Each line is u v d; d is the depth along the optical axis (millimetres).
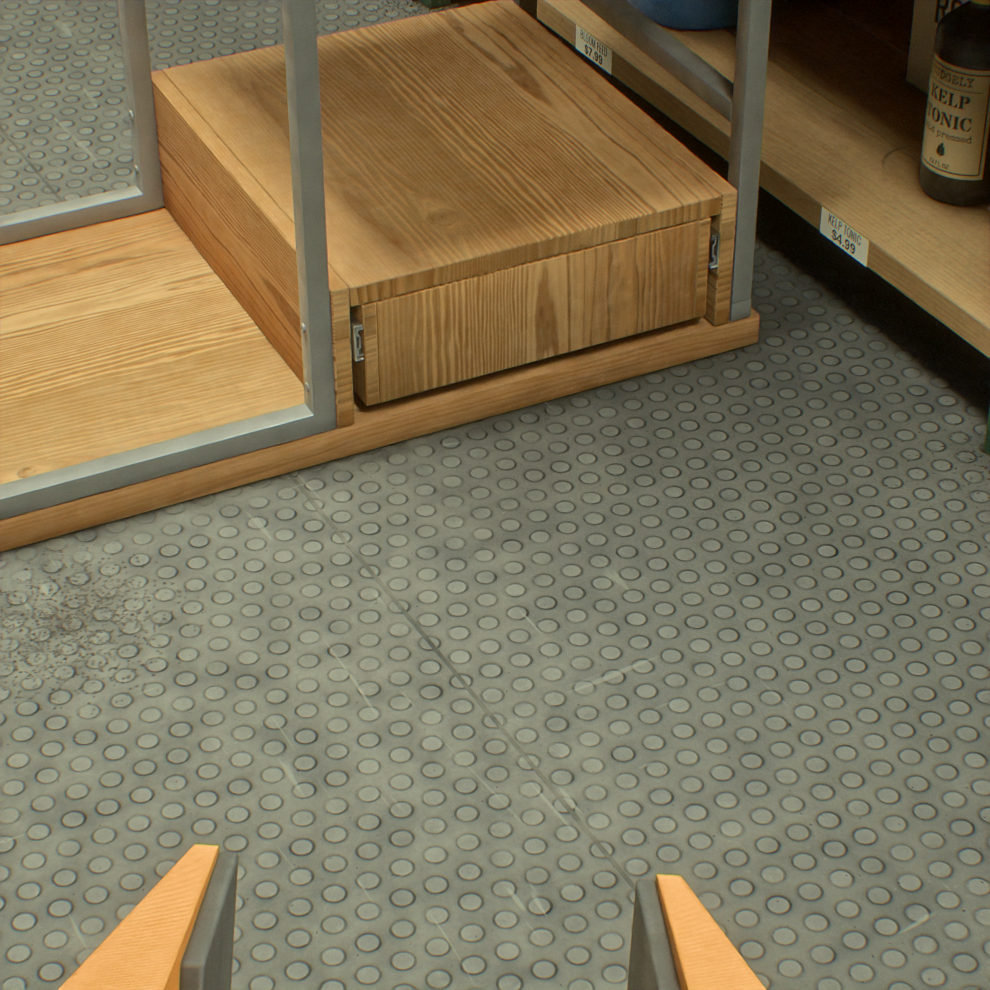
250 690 2041
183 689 2042
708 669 2062
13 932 1816
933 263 2358
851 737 1992
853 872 1865
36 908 1836
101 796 1936
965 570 2174
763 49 2277
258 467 2274
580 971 1783
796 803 1928
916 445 2333
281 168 2393
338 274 2229
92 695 2036
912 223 2422
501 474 2295
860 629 2106
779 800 1931
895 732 1997
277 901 1841
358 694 2037
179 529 2225
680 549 2200
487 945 1804
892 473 2296
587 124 2468
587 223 2303
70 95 2941
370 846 1889
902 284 2367
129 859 1878
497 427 2359
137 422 2302
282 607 2132
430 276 2242
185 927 214
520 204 2333
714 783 1947
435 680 2051
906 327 2507
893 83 2675
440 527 2227
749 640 2094
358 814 1919
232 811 1922
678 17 2771
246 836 1899
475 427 2360
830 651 2082
